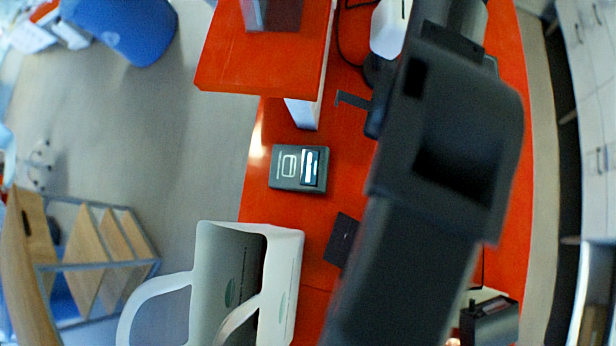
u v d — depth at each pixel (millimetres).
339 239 417
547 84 1196
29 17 1631
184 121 1679
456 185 92
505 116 78
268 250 266
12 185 726
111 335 1554
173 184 1618
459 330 403
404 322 85
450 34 128
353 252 114
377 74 505
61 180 1963
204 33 1780
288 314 411
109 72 1998
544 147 1155
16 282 620
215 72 388
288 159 509
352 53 544
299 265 478
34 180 2064
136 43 1593
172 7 1788
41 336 536
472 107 81
